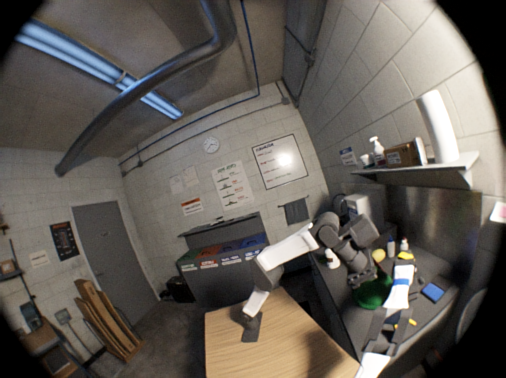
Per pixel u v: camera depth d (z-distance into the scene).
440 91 0.193
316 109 1.519
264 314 0.645
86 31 0.417
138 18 0.587
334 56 0.764
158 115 2.059
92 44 0.559
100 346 0.881
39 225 0.917
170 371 0.819
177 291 2.276
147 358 0.971
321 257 0.955
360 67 0.600
